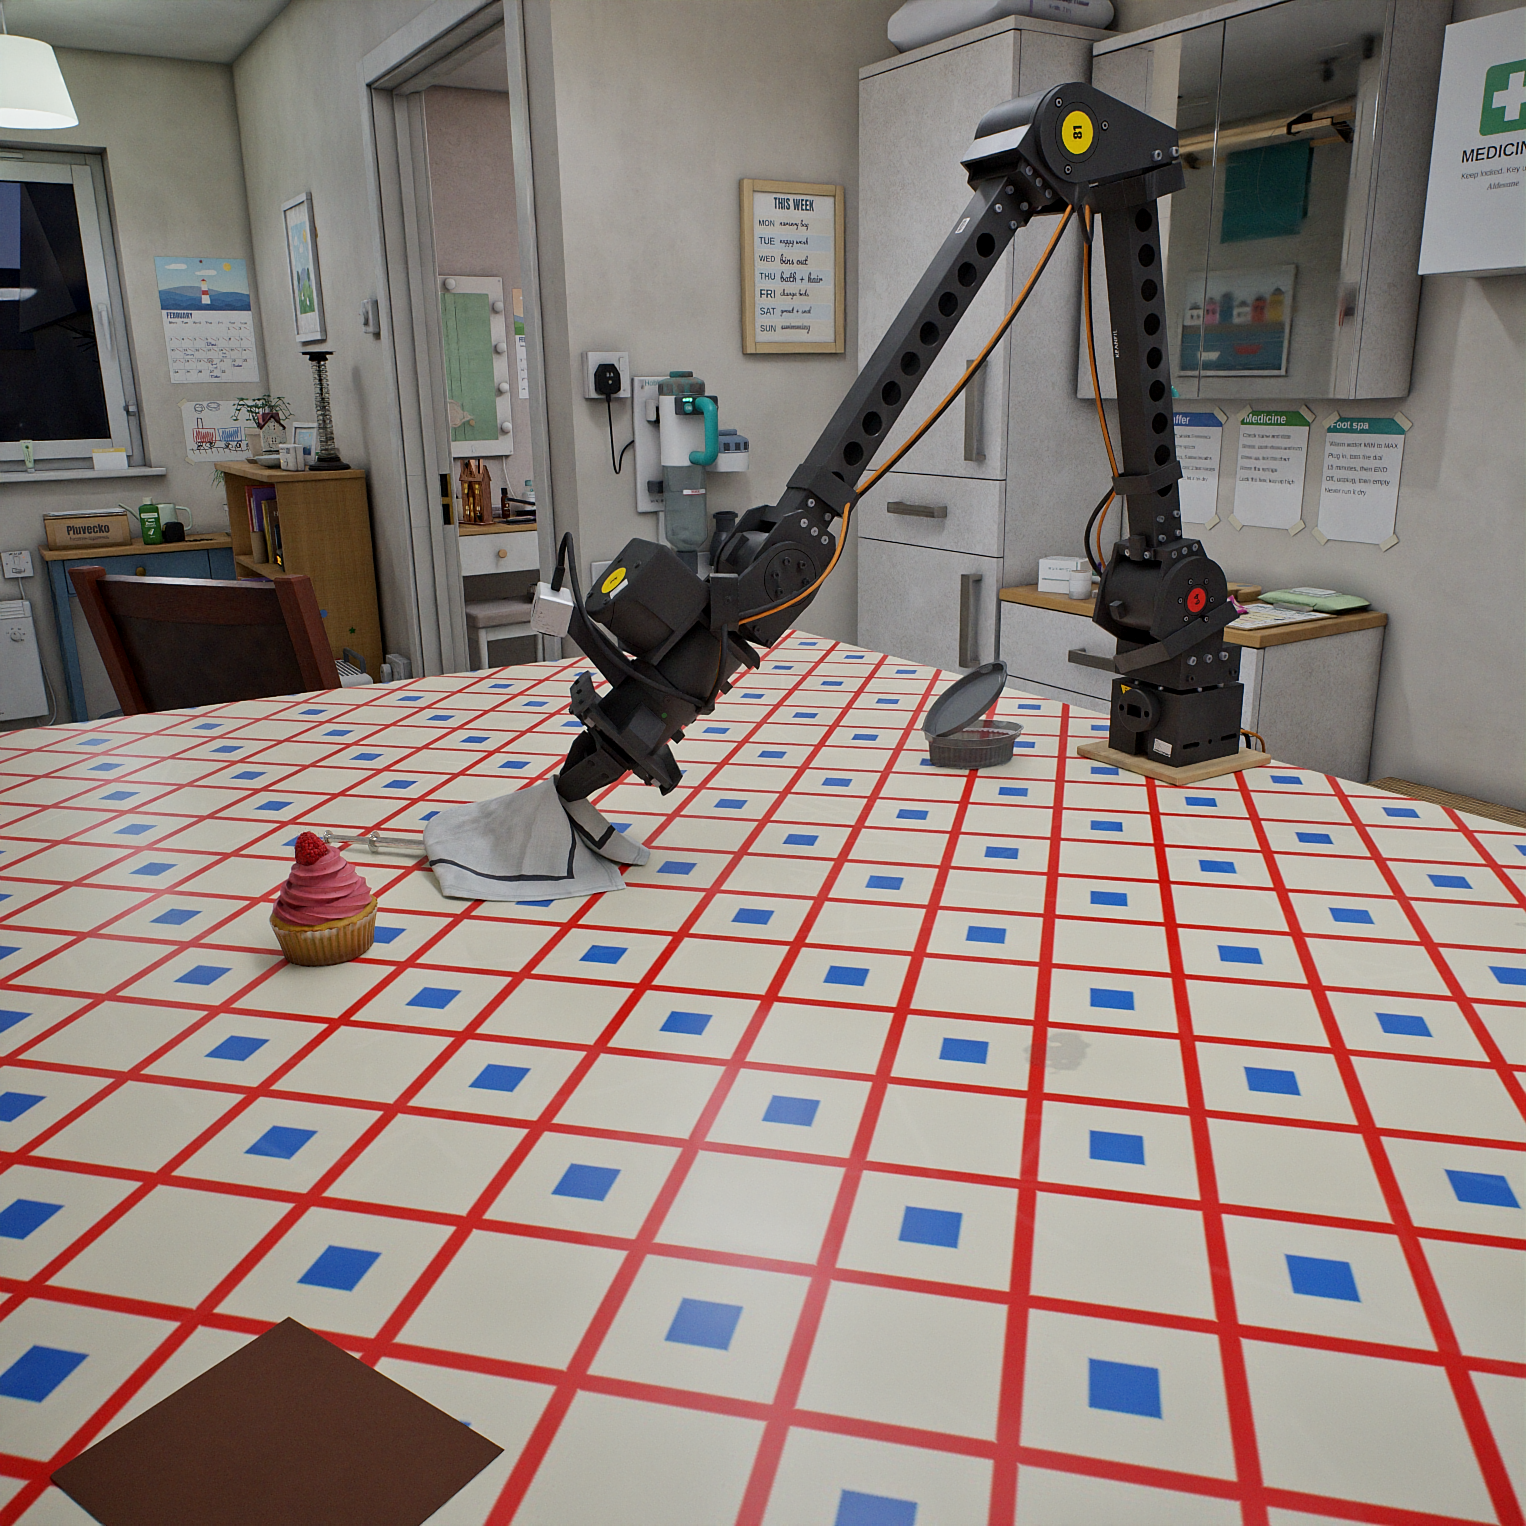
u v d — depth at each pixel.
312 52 3.692
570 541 0.947
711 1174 0.599
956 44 2.451
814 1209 0.572
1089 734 1.321
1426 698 2.232
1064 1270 0.531
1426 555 2.192
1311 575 2.383
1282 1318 0.502
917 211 2.618
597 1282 0.528
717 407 2.562
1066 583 2.516
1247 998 0.758
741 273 2.723
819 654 1.727
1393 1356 0.481
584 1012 0.755
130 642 2.400
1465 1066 0.680
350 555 3.894
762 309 2.756
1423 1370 0.474
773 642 0.958
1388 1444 0.442
